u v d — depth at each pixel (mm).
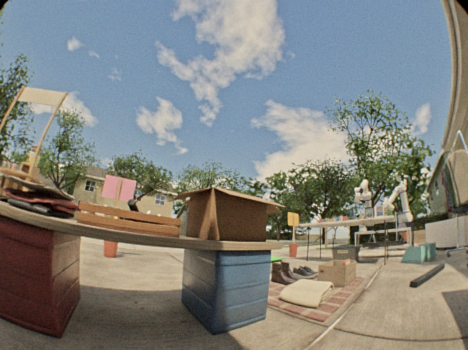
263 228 903
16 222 235
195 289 762
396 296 680
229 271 669
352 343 398
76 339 277
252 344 509
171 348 431
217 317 595
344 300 846
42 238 294
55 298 284
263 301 749
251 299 709
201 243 605
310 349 433
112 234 433
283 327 640
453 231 1286
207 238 715
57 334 228
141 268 1545
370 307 664
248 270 727
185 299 848
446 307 256
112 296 732
